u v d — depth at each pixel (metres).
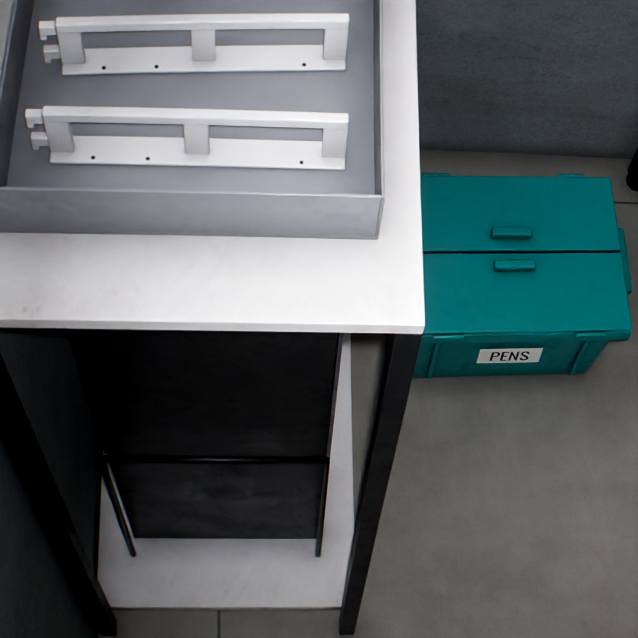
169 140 1.147
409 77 1.239
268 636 2.093
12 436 1.278
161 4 1.210
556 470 2.322
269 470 1.803
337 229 1.137
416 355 1.189
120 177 1.126
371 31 1.247
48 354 1.587
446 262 2.182
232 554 2.055
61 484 1.690
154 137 1.145
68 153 1.120
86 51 1.167
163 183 1.133
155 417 1.607
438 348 2.202
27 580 1.436
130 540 1.947
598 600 2.240
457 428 2.314
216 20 1.141
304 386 1.562
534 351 2.254
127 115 1.083
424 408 2.316
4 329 1.314
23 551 1.416
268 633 2.095
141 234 1.112
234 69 1.192
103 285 1.086
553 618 2.210
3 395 1.188
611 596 2.248
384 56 1.243
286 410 1.622
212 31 1.153
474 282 2.178
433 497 2.252
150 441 1.676
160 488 1.835
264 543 2.074
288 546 2.081
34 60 1.156
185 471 1.782
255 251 1.130
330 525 2.111
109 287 1.087
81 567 1.692
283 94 1.197
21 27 1.128
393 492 2.240
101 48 1.172
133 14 1.198
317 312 1.119
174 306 1.093
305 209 1.103
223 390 1.552
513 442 2.326
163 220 1.095
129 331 1.393
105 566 2.000
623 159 2.624
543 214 2.261
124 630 2.043
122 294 1.087
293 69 1.207
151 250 1.109
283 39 1.222
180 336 1.415
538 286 2.201
